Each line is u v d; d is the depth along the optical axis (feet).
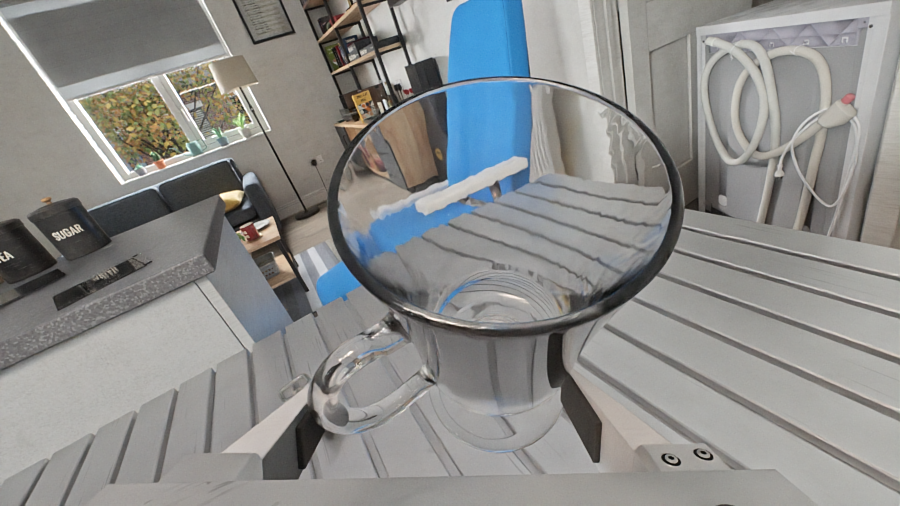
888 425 0.892
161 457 1.552
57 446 2.068
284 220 13.872
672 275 1.550
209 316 2.250
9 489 1.634
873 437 0.881
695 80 5.834
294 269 7.919
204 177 11.609
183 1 11.281
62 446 2.079
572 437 1.093
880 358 1.027
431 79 8.579
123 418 1.834
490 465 1.094
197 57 11.779
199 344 2.267
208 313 2.243
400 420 1.329
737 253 1.547
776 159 4.126
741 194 4.841
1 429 1.934
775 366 1.095
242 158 12.934
